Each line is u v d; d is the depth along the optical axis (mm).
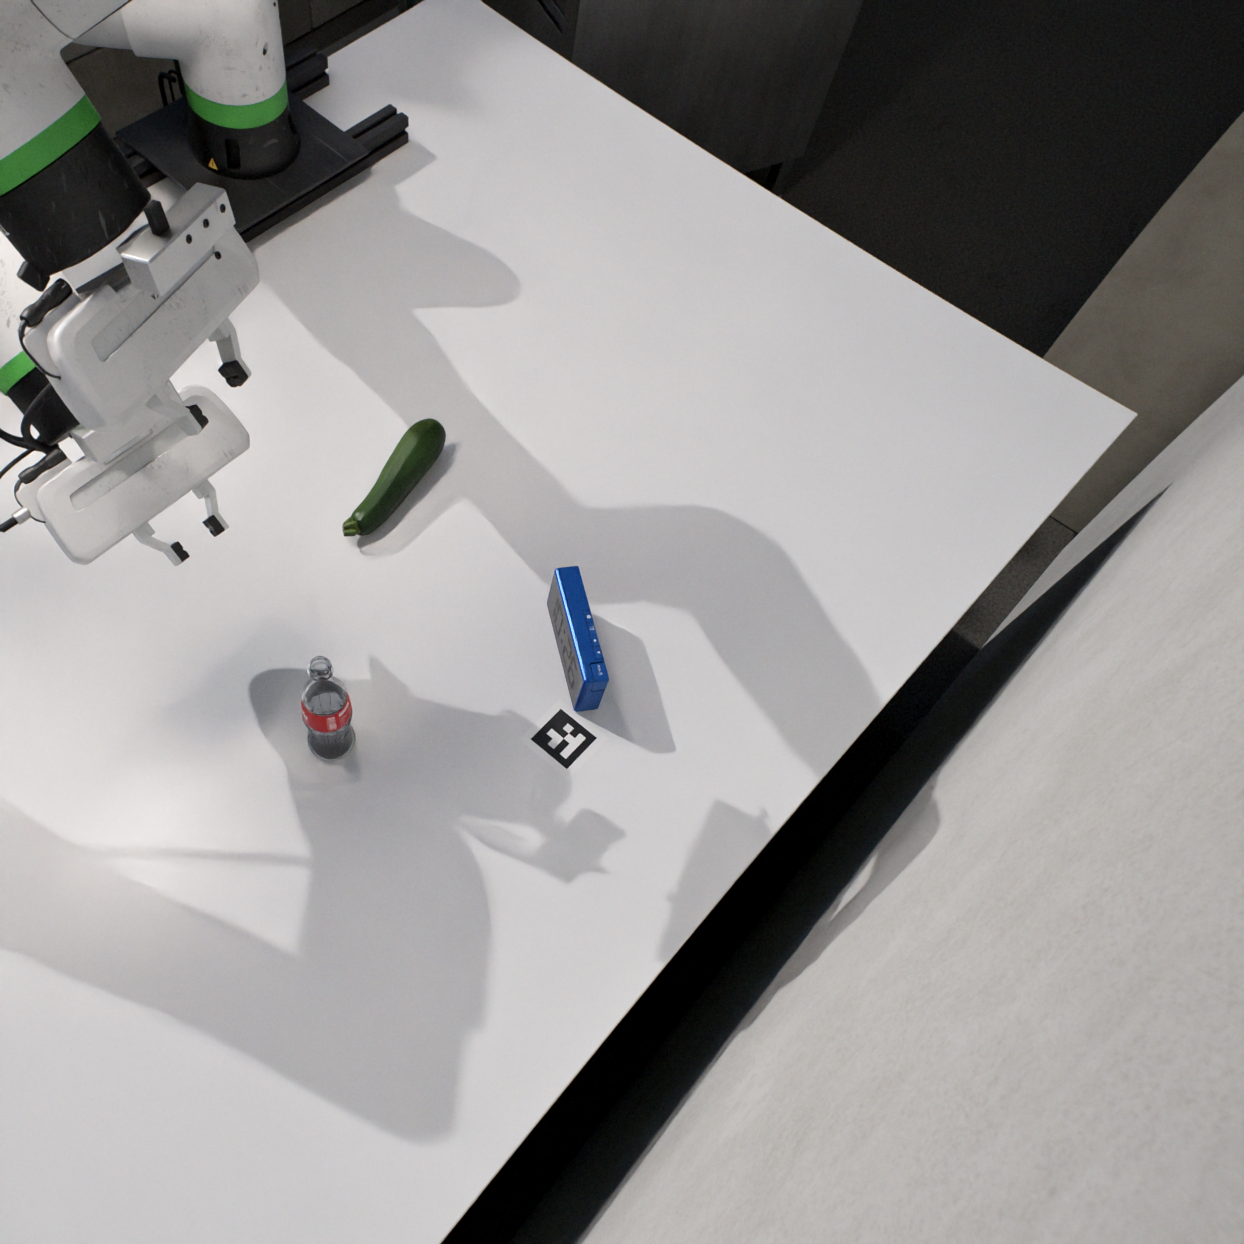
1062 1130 339
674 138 1655
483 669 1199
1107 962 406
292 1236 925
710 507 1334
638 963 1058
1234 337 1988
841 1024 718
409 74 1670
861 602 1285
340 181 1538
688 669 1222
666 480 1348
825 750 1187
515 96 1669
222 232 729
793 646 1248
